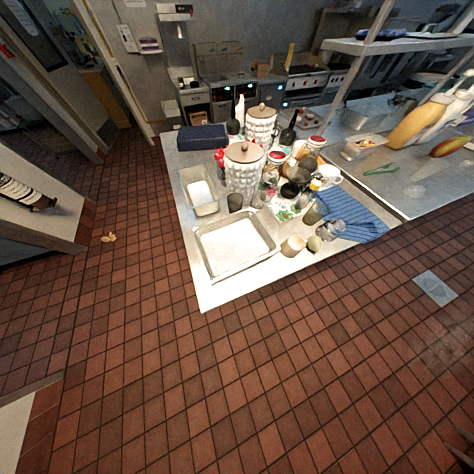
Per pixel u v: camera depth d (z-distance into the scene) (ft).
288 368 3.264
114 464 2.577
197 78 6.363
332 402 2.977
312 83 7.040
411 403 2.966
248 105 6.731
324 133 3.434
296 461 2.588
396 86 10.326
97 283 4.307
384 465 2.562
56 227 4.197
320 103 8.042
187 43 5.987
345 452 2.642
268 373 3.220
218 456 2.620
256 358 3.361
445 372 3.219
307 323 3.740
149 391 3.073
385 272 4.460
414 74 6.121
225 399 3.010
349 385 3.112
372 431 2.774
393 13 6.184
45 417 2.747
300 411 2.912
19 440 2.401
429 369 3.251
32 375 3.216
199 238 1.816
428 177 2.509
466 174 2.552
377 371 3.232
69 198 4.961
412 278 4.361
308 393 3.049
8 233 3.317
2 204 3.233
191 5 4.252
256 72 6.320
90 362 3.333
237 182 1.680
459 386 3.099
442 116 2.639
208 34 5.993
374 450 2.650
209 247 1.768
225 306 3.958
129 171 7.357
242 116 3.371
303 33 7.059
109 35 5.178
